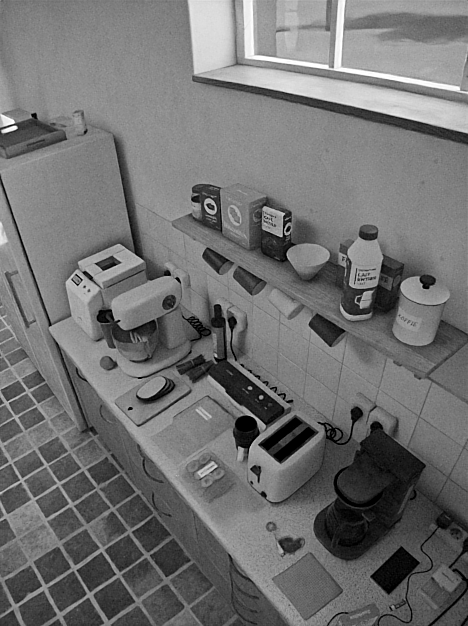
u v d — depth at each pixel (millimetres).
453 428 1274
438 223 1052
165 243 2273
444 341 1102
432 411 1316
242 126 1460
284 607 1300
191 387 1997
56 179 2068
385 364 1401
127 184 2344
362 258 1074
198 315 2329
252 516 1528
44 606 2228
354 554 1351
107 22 1808
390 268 1123
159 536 2453
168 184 2012
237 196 1436
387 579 1310
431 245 1095
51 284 2331
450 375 1217
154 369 2061
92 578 2315
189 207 1957
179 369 2031
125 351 1997
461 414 1229
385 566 1339
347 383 1595
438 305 1019
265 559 1414
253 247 1505
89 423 2999
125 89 1938
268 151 1417
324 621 1257
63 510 2631
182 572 2294
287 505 1542
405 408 1406
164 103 1753
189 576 2275
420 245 1121
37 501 2690
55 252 2253
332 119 1166
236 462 1693
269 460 1462
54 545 2473
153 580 2278
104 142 2106
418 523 1432
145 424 1874
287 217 1337
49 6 2152
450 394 1233
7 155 2008
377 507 1387
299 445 1573
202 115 1599
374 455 1288
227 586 1867
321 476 1608
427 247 1107
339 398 1671
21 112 3117
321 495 1553
